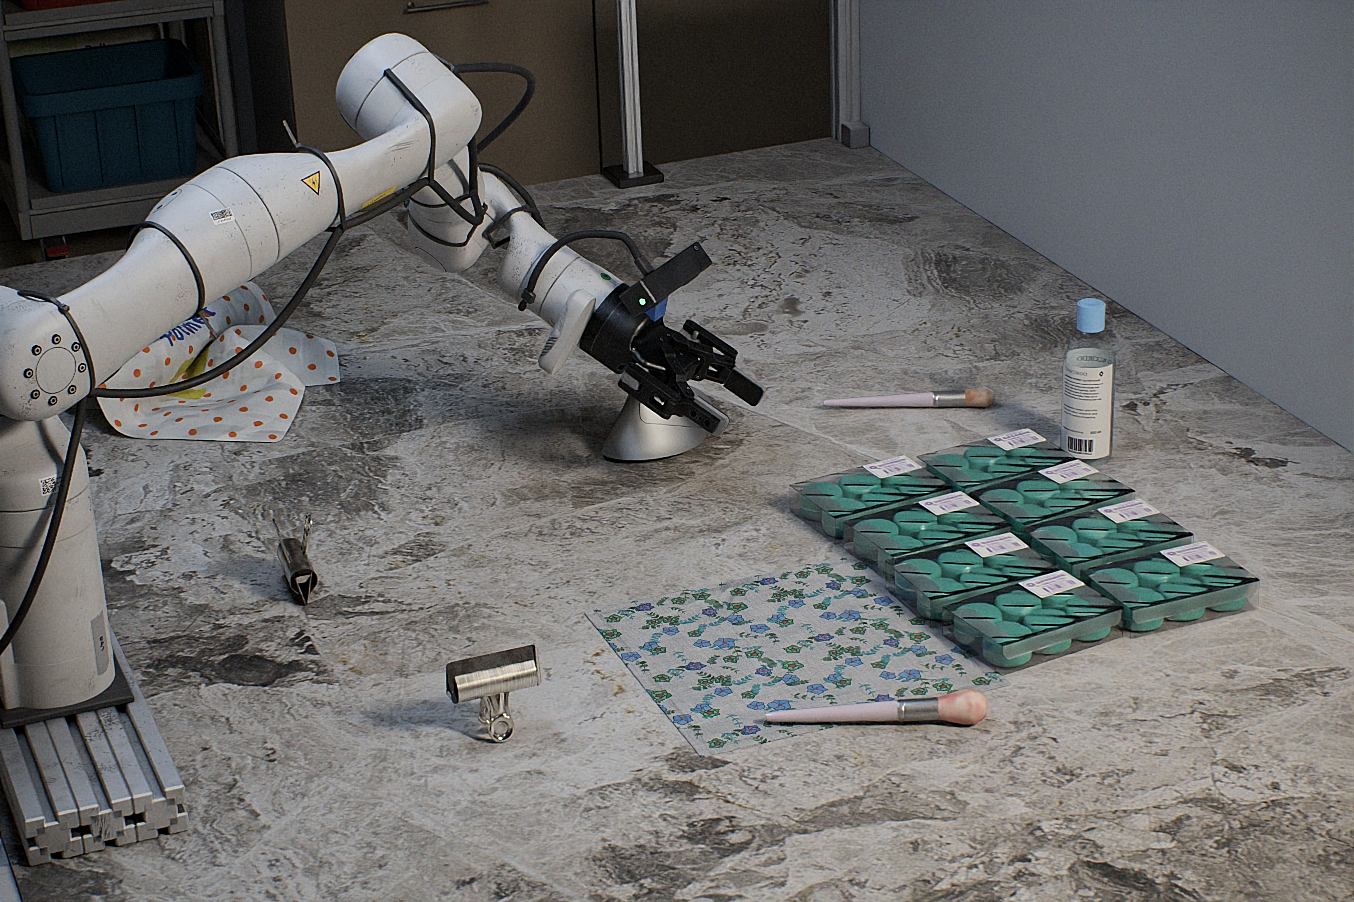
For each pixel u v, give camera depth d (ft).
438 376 9.581
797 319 9.943
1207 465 8.678
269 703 7.509
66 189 17.223
